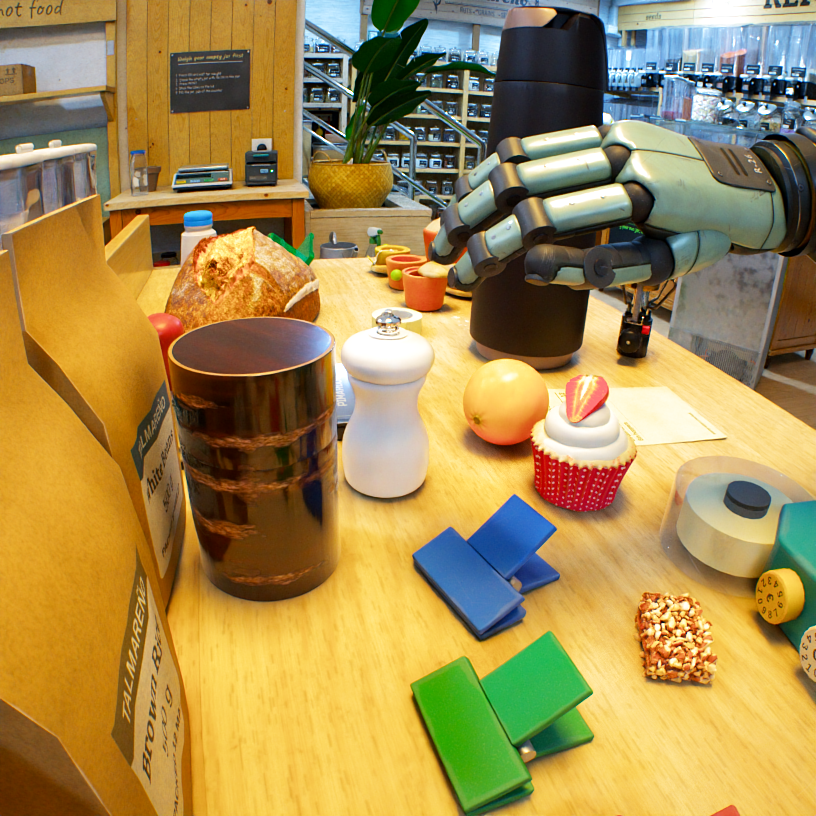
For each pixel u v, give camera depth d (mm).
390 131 5589
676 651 252
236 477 257
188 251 741
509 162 258
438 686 235
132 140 2224
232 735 217
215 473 258
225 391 239
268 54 2238
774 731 218
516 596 277
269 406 246
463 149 5550
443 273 701
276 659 257
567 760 214
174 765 168
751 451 450
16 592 105
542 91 468
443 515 365
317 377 258
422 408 495
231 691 238
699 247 245
